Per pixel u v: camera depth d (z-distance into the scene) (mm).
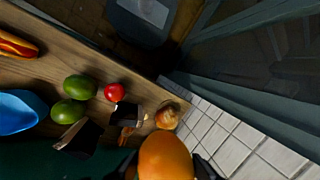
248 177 178
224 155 224
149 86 286
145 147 88
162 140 88
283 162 155
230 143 225
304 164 140
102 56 219
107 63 228
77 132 209
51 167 202
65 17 666
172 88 618
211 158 243
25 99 172
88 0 673
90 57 213
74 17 680
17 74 184
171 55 1023
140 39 612
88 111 253
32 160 196
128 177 70
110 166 265
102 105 259
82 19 697
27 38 172
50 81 204
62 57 197
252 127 206
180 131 379
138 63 939
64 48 193
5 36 146
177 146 85
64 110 185
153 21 591
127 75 253
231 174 199
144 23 588
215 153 241
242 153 200
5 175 164
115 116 200
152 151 81
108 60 226
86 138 220
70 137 191
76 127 214
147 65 975
